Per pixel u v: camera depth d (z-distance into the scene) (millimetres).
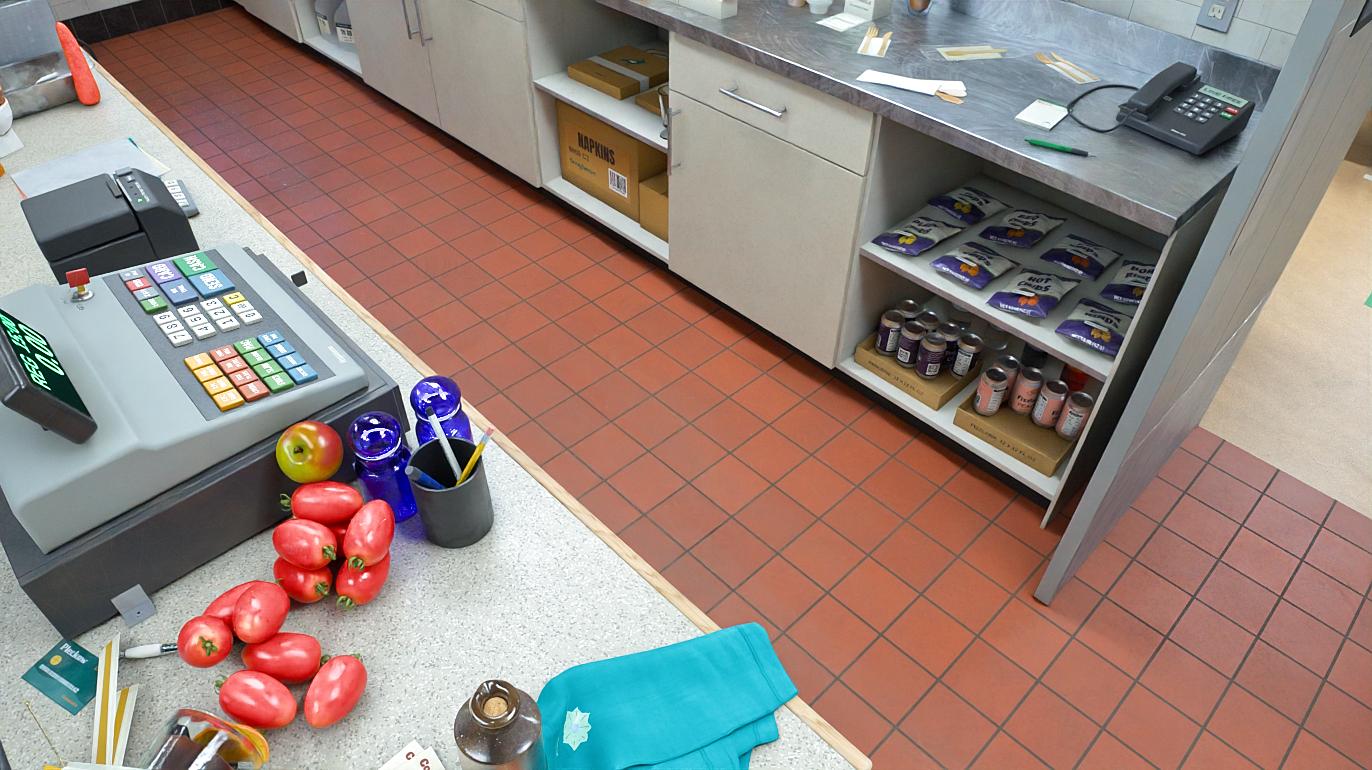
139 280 1066
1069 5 2049
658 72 2818
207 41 4427
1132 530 2131
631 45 3075
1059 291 1946
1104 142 1723
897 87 1894
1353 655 1869
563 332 2676
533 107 2928
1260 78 1822
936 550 2083
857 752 801
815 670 1846
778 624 1929
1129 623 1934
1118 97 1888
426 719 819
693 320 2728
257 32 4515
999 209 2256
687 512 2161
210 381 929
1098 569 2044
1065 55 2060
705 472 2260
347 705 795
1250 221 1323
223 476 902
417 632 888
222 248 1164
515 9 2706
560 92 2790
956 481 2247
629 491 2209
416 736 806
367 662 862
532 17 2730
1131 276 2020
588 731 802
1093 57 2056
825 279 2260
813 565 2047
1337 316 2798
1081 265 2037
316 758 788
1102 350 1826
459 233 3081
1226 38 1863
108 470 823
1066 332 1865
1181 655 1873
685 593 1986
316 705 779
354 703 805
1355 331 2740
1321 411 2457
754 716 816
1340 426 2412
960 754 1710
